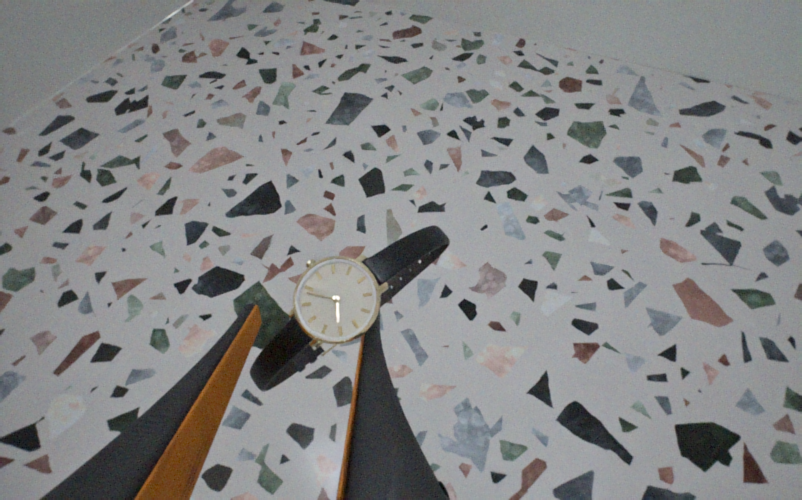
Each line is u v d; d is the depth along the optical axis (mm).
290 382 348
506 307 377
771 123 493
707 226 417
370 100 544
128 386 351
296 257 415
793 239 405
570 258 403
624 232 417
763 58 497
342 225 435
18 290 406
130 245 431
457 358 353
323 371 352
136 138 520
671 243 408
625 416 324
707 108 512
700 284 383
